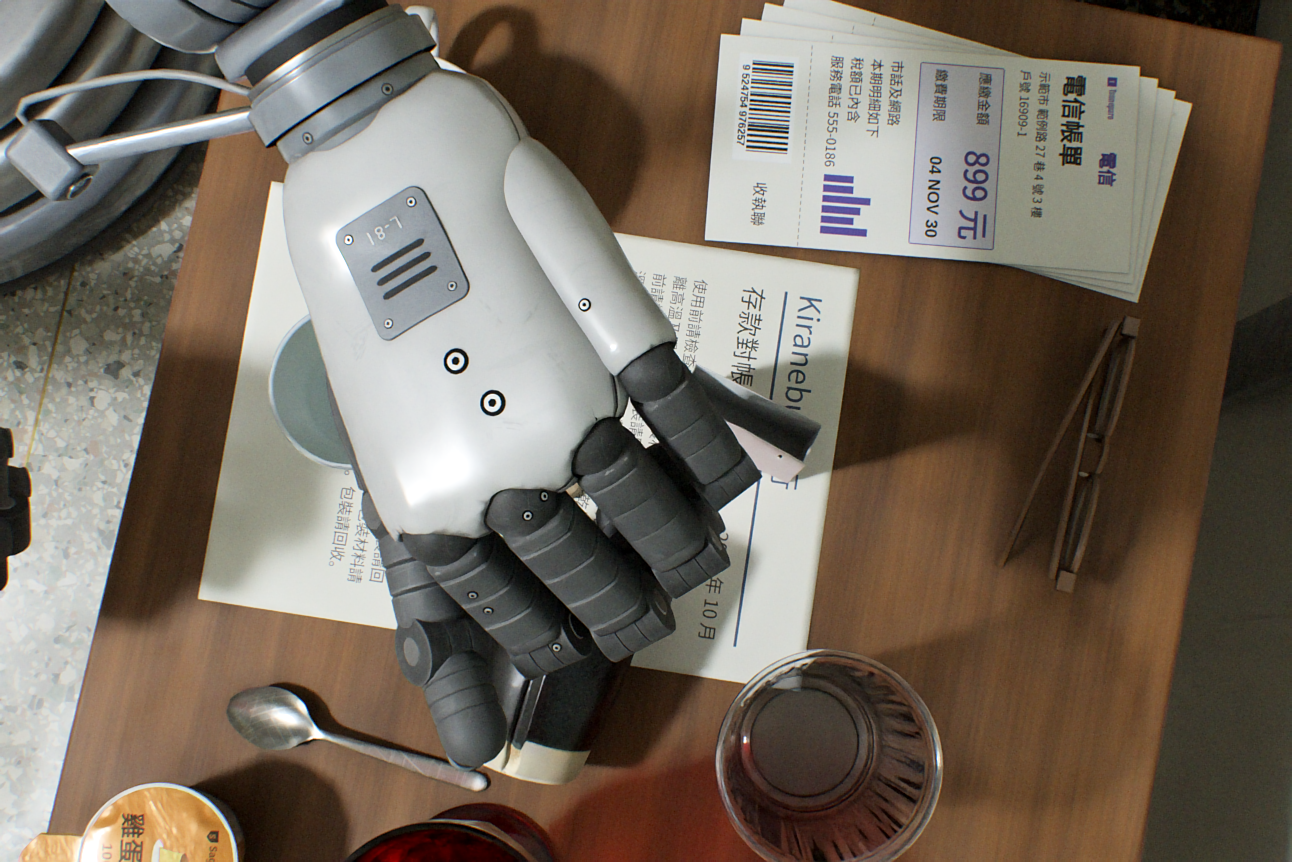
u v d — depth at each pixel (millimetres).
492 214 569
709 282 899
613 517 575
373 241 572
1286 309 1153
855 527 886
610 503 570
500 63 911
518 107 909
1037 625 880
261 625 883
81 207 1517
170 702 879
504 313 559
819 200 900
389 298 569
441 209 568
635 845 870
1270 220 1392
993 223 898
